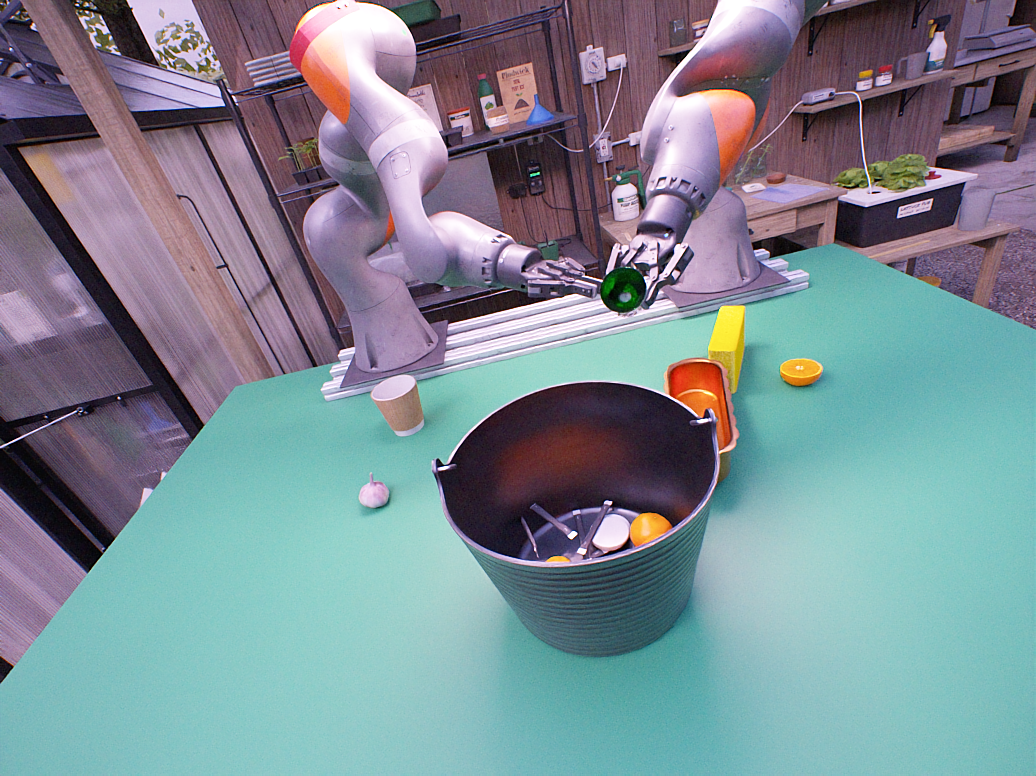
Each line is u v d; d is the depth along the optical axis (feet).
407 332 4.408
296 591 2.741
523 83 6.978
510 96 7.055
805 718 1.742
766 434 2.946
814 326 3.795
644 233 2.618
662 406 2.271
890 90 7.364
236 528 3.312
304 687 2.257
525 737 1.887
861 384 3.128
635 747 1.782
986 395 2.817
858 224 7.528
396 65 3.038
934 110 8.165
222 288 5.124
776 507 2.502
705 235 4.158
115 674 2.547
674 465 2.306
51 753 2.262
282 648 2.455
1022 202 11.736
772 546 2.326
